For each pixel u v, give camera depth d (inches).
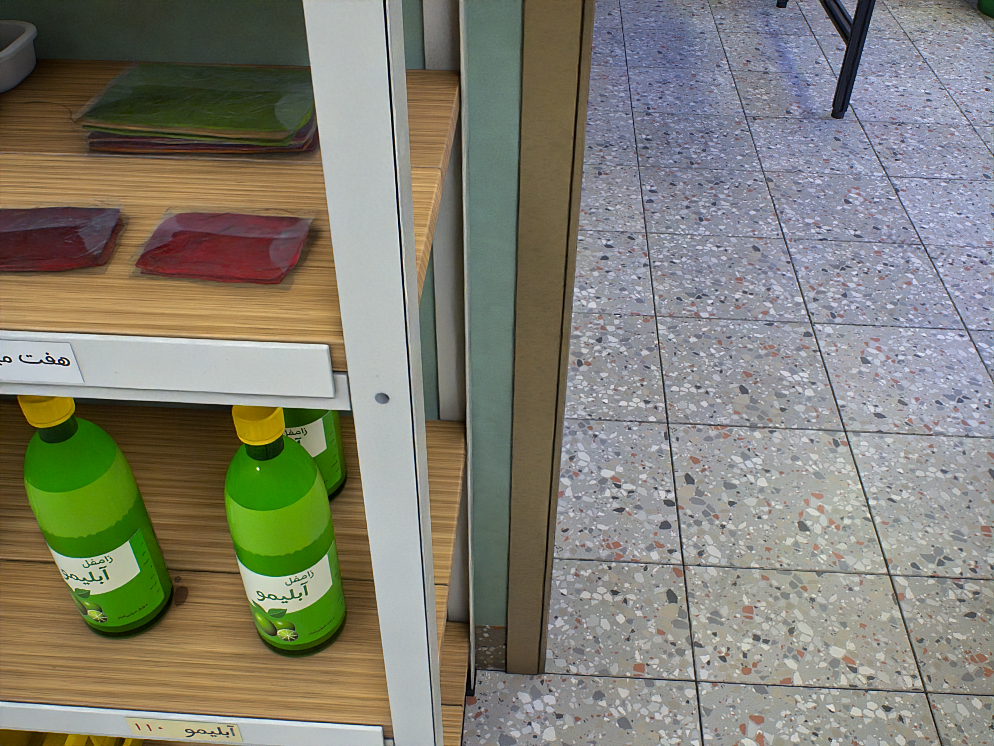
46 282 19.26
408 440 19.32
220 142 23.31
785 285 75.35
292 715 27.34
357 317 17.31
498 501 40.38
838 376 66.96
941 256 78.81
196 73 25.32
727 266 77.28
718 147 93.07
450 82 26.89
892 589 53.02
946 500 58.14
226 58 28.15
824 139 94.70
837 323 71.68
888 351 69.16
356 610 30.13
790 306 73.22
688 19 119.34
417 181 22.55
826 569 54.05
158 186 22.25
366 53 14.04
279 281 19.24
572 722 46.74
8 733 38.37
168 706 27.50
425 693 25.66
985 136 95.83
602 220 82.43
